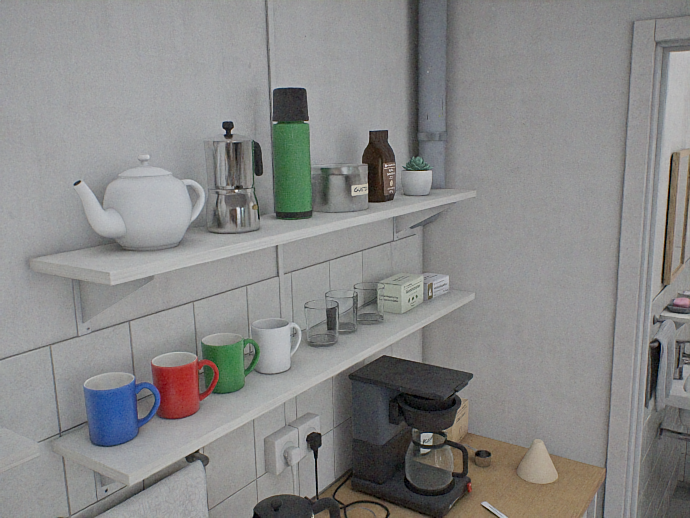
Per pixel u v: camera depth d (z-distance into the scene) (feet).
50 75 3.363
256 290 4.788
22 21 3.219
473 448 6.222
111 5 3.613
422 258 6.908
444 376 5.428
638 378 5.962
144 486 4.108
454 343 6.869
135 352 3.948
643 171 5.508
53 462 3.567
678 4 5.195
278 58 4.771
